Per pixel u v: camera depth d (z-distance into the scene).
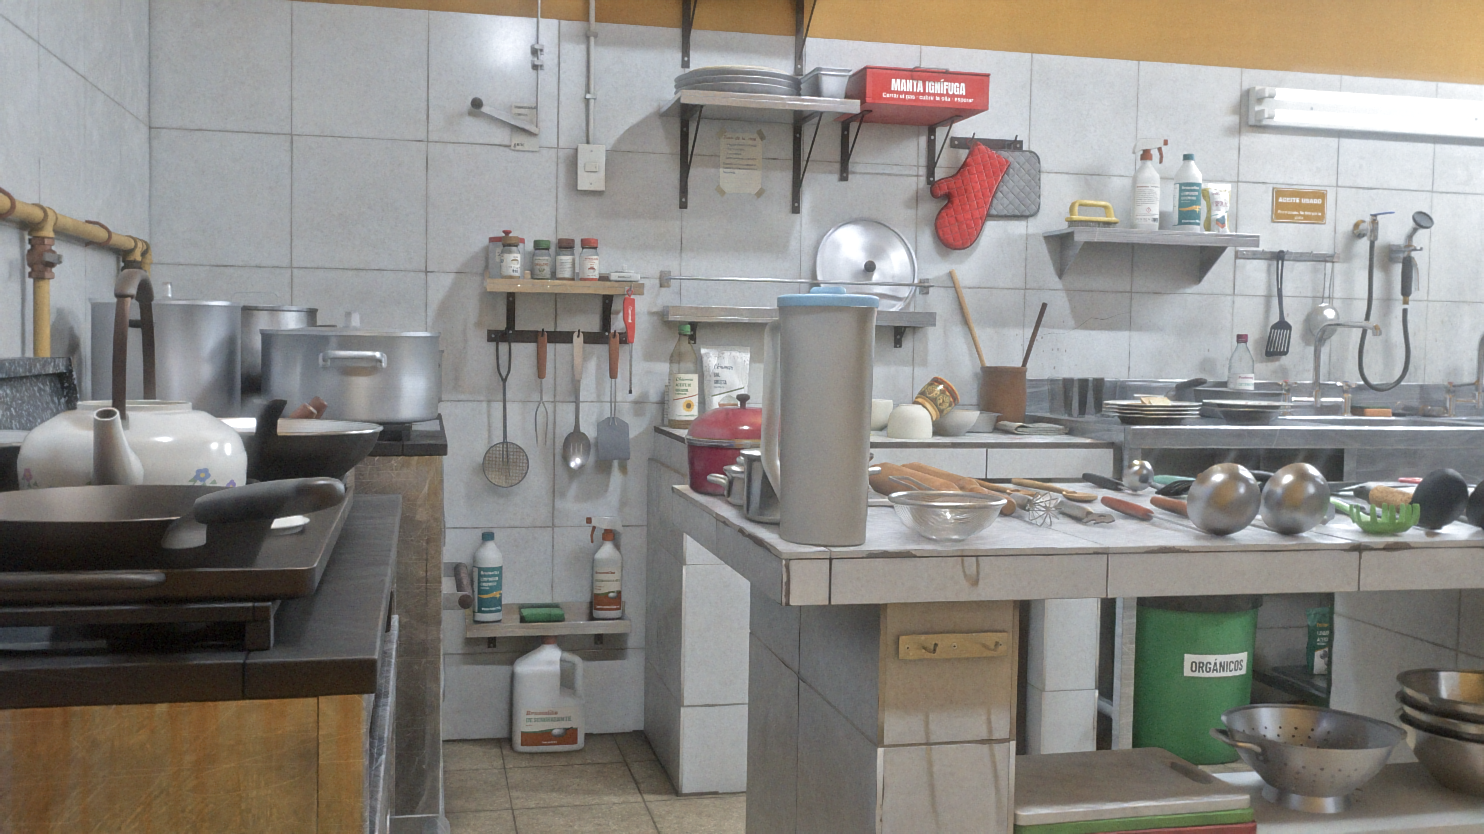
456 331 3.536
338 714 0.873
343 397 2.505
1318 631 3.687
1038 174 3.858
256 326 2.819
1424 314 4.181
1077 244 3.798
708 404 3.644
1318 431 3.387
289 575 0.891
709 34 3.644
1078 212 3.908
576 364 3.566
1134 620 3.331
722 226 3.679
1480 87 4.183
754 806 2.123
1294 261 4.071
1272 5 4.017
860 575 1.502
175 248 3.374
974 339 3.808
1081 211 3.910
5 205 2.065
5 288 2.209
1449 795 1.852
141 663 0.843
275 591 0.889
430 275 3.515
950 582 1.526
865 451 1.529
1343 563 1.638
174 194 3.368
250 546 0.958
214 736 0.857
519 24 3.531
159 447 1.166
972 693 1.576
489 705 3.605
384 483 2.515
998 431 3.675
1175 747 3.509
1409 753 2.214
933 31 3.789
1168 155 3.962
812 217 3.733
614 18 3.591
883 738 1.554
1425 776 1.934
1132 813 1.651
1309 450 3.664
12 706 0.826
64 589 0.821
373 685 0.873
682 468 3.256
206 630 1.086
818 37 3.716
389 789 1.669
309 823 0.873
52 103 2.478
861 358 1.511
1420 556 1.661
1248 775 1.923
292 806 0.870
